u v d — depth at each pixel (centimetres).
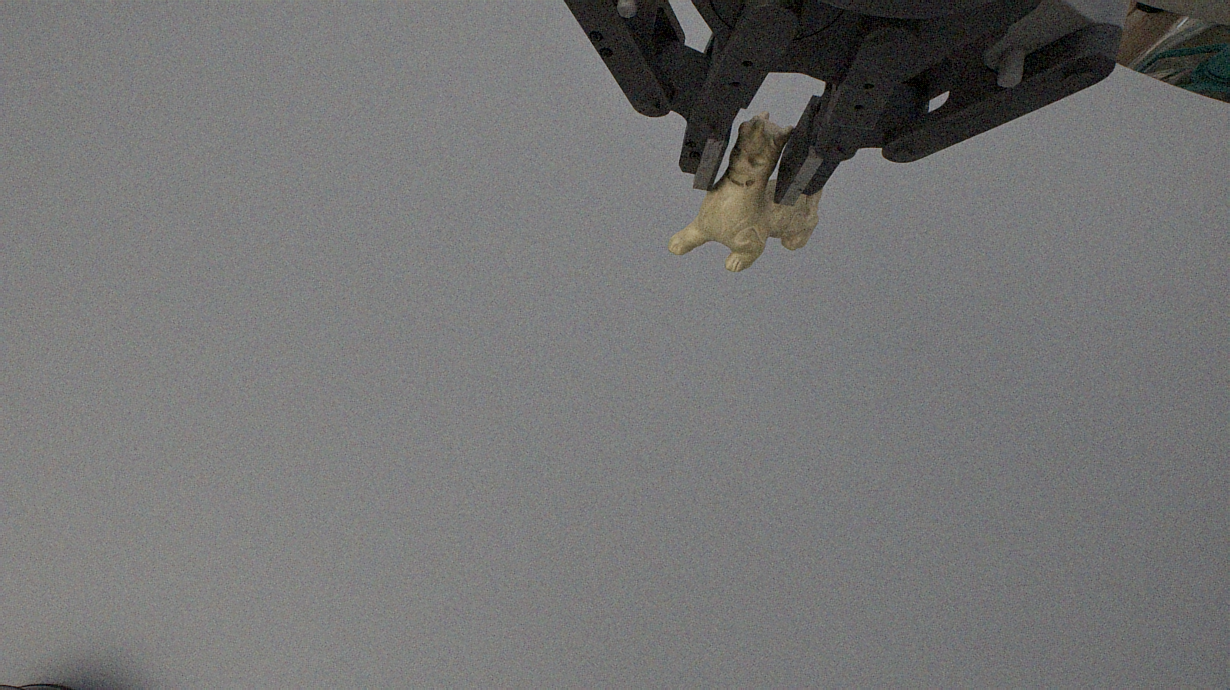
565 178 49.8
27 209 46.4
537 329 43.8
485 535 37.6
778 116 53.6
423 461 39.4
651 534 38.0
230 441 39.5
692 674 34.8
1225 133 54.2
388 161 49.7
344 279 44.9
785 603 36.6
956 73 18.8
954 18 15.6
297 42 55.2
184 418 40.0
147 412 40.0
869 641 35.9
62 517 37.1
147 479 38.2
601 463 39.8
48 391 40.4
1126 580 38.0
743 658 35.3
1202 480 41.0
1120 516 39.7
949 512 39.4
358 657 34.5
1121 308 46.5
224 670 33.9
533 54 55.7
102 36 54.3
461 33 56.5
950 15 15.5
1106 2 16.1
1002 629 36.5
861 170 51.4
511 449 39.9
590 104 53.3
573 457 39.9
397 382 41.6
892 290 46.4
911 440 41.3
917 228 49.0
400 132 51.1
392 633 35.1
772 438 41.0
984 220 49.6
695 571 37.2
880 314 45.5
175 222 46.4
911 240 48.5
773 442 40.9
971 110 18.3
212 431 39.7
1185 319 46.3
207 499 37.8
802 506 39.1
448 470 39.2
